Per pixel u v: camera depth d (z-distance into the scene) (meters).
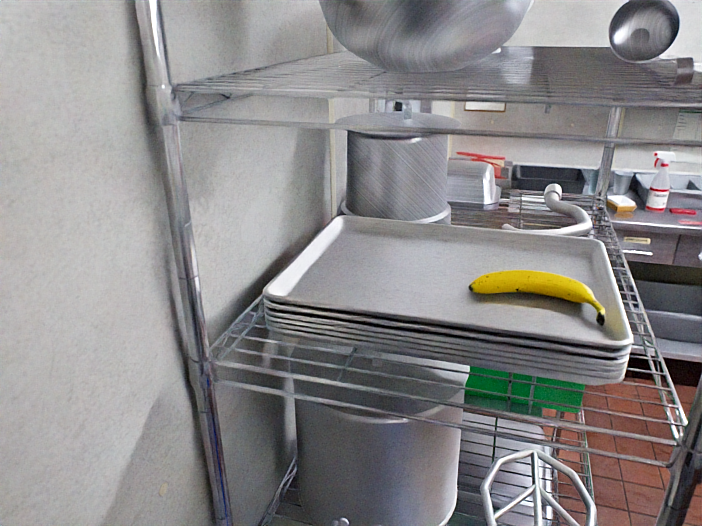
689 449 0.555
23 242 0.459
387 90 0.540
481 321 0.698
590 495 1.046
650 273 3.196
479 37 0.633
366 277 0.818
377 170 1.010
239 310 0.855
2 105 0.426
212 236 0.752
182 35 0.637
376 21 0.620
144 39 0.546
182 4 0.630
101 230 0.545
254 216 0.869
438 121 1.030
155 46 0.548
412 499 0.888
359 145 1.018
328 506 0.921
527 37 2.893
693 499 2.200
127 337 0.602
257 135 0.848
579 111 2.963
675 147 2.896
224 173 0.764
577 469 2.349
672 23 0.781
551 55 0.971
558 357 0.632
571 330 0.677
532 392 1.201
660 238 2.547
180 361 0.710
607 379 0.626
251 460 0.965
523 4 0.644
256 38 0.810
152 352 0.649
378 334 0.690
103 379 0.572
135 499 0.649
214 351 0.793
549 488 1.437
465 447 1.487
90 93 0.511
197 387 0.713
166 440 0.699
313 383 0.875
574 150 3.048
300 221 1.064
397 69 0.700
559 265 0.852
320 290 0.780
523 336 0.645
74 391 0.534
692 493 0.577
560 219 2.627
